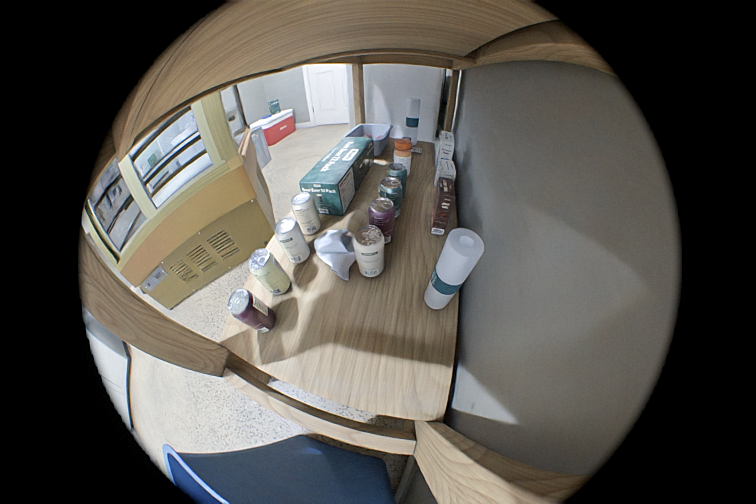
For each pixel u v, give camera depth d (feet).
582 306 0.312
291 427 1.433
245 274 2.599
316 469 0.739
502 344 0.733
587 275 0.311
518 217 0.790
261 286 1.471
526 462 0.208
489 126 1.162
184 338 0.714
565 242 0.431
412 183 2.288
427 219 1.900
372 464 1.063
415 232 1.795
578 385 0.219
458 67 1.443
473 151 1.679
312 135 6.245
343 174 1.699
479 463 0.267
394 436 0.917
